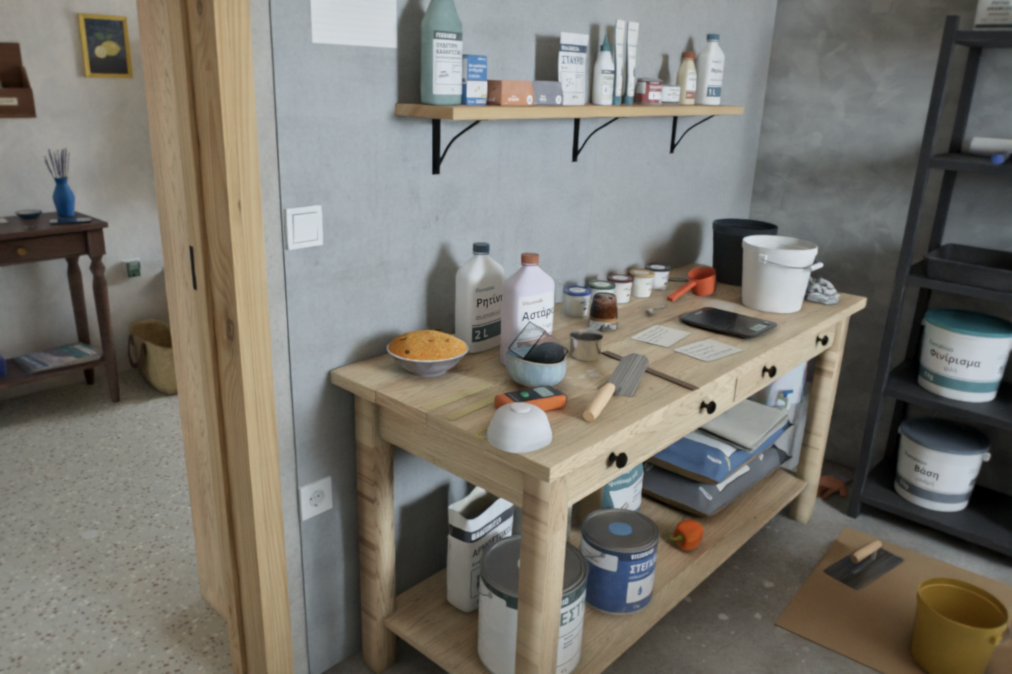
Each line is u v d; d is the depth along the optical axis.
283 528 1.702
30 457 2.892
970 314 2.552
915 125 2.637
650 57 2.327
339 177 1.596
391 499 1.801
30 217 3.154
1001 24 2.216
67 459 2.889
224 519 1.708
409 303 1.830
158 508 2.596
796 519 2.665
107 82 3.375
